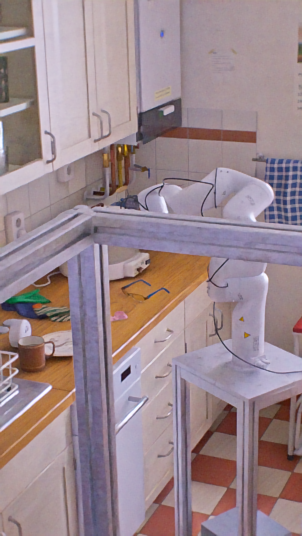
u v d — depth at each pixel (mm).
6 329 3193
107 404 1337
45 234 1157
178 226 1169
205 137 4139
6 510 2551
